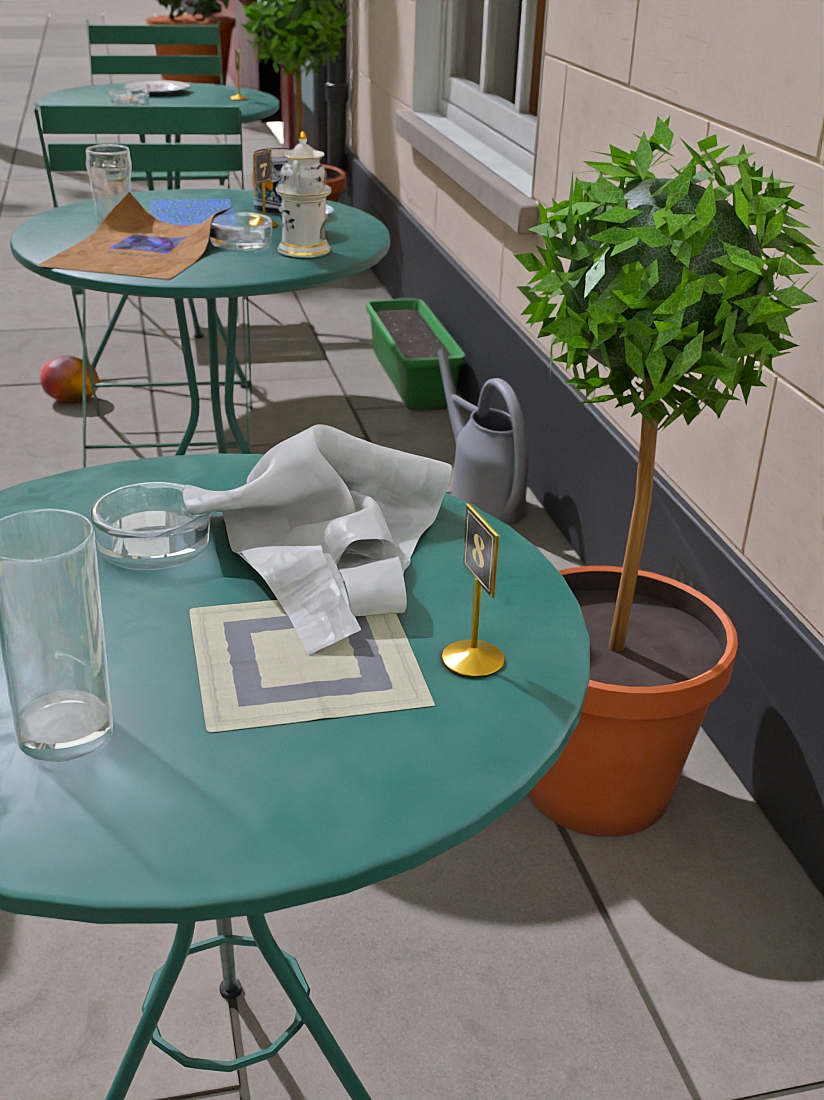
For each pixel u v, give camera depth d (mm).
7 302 3818
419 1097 1360
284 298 3932
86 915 662
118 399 3142
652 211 1355
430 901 1624
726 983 1518
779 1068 1410
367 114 4138
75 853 691
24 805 725
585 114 2259
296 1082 1373
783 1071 1407
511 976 1516
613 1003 1484
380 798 740
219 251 1807
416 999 1480
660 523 2061
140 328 3634
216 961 1523
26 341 3506
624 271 1341
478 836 1738
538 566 998
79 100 2967
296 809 730
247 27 3930
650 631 1752
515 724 810
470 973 1518
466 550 850
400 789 748
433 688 843
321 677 849
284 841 705
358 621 915
